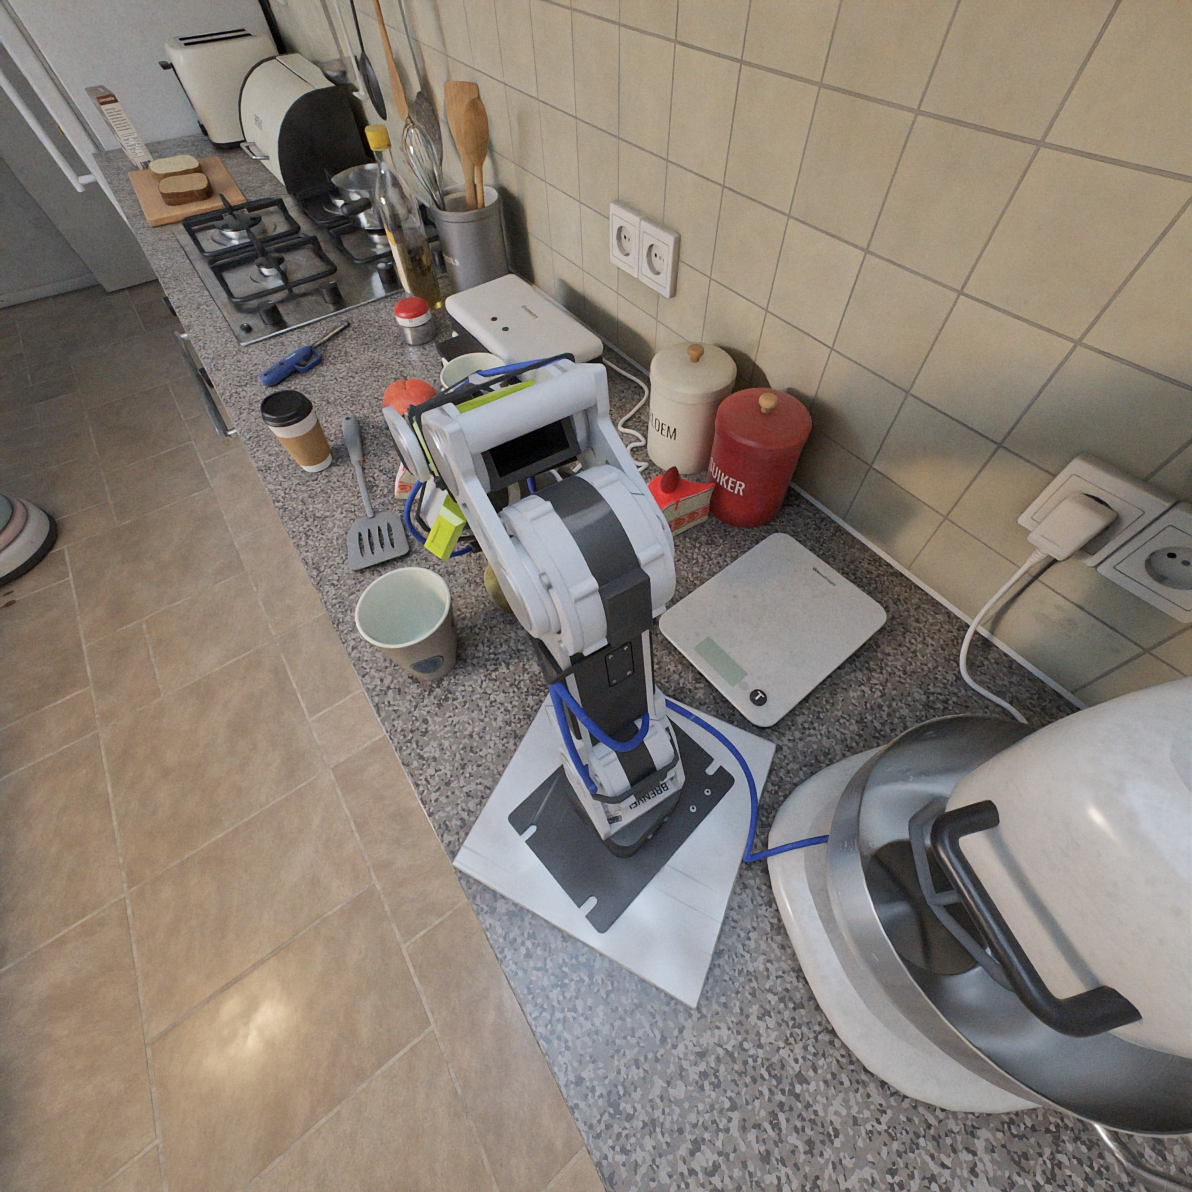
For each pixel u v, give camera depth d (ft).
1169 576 1.495
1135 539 1.485
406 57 3.535
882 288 1.740
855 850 1.094
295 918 4.207
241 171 4.869
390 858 4.421
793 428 2.030
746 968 1.496
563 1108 3.561
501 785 1.738
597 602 0.775
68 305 9.536
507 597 0.890
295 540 2.423
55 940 4.204
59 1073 3.781
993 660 1.989
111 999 3.984
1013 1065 1.133
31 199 8.950
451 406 0.835
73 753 5.014
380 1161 3.467
